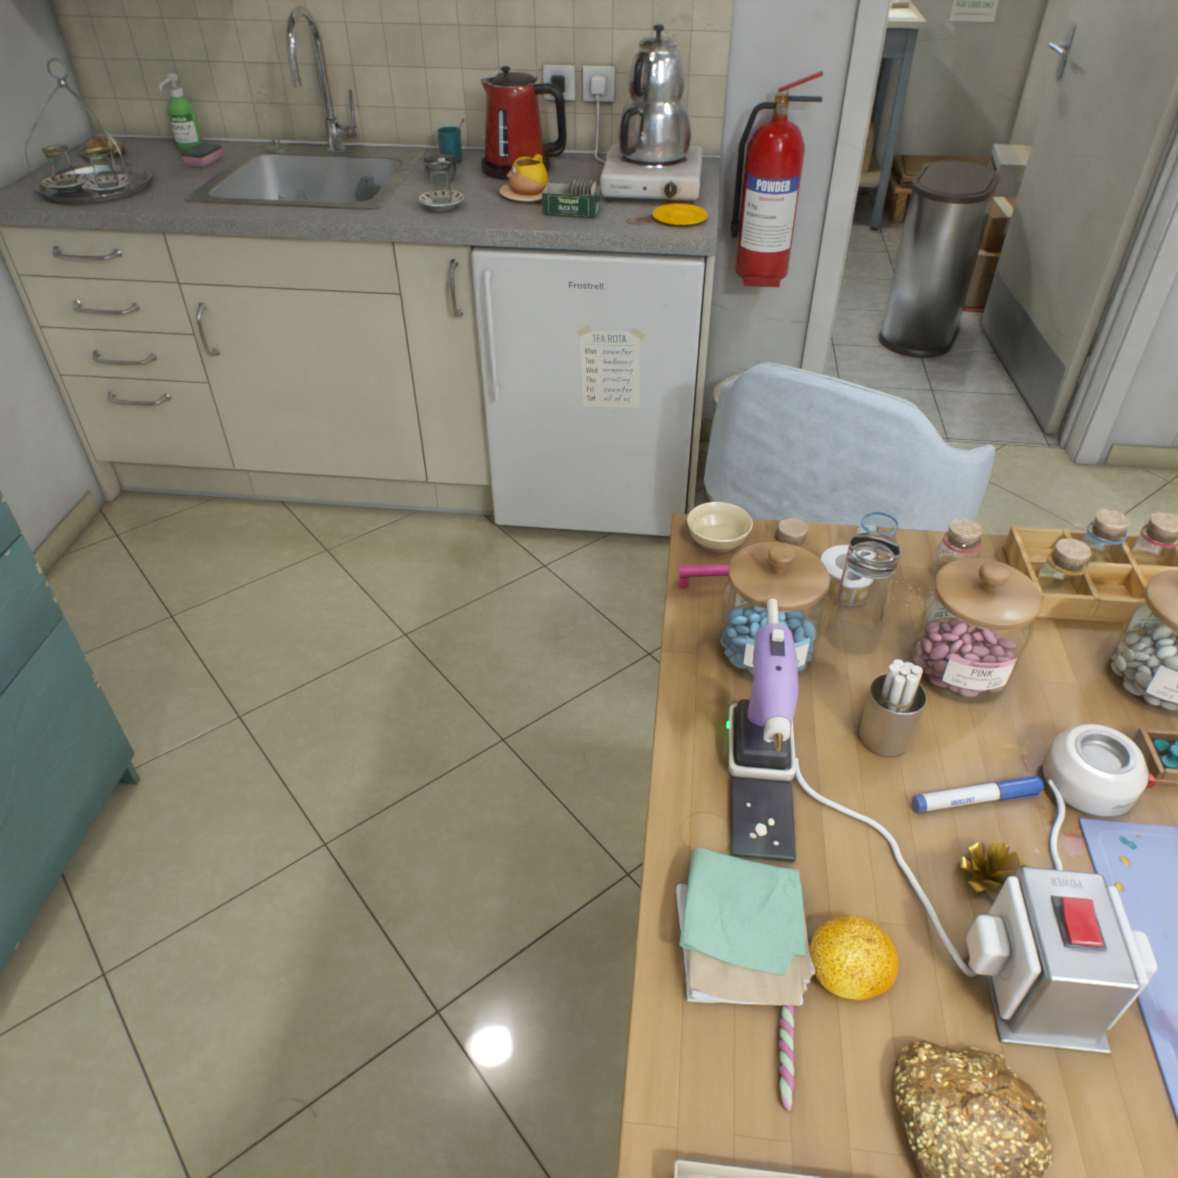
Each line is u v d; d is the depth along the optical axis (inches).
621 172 88.31
